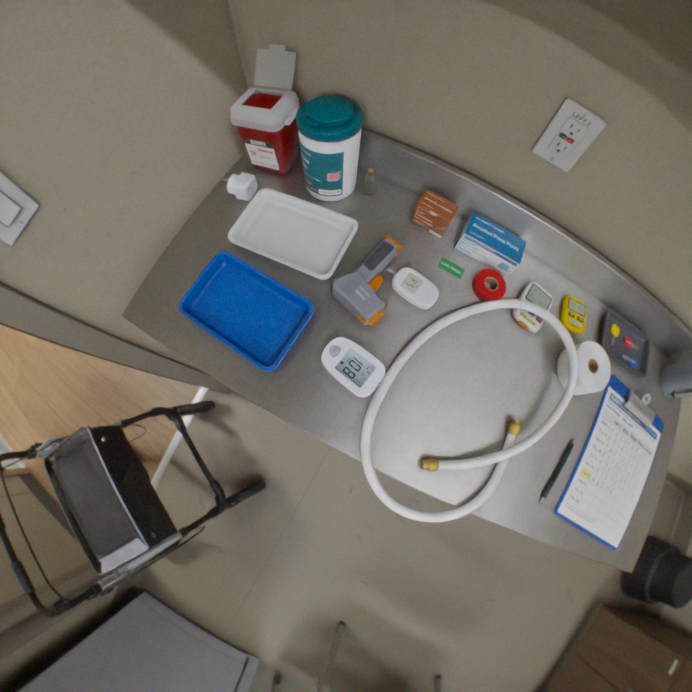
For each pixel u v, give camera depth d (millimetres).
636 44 179
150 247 560
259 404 501
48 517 1038
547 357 536
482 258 562
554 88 296
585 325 555
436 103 421
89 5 182
